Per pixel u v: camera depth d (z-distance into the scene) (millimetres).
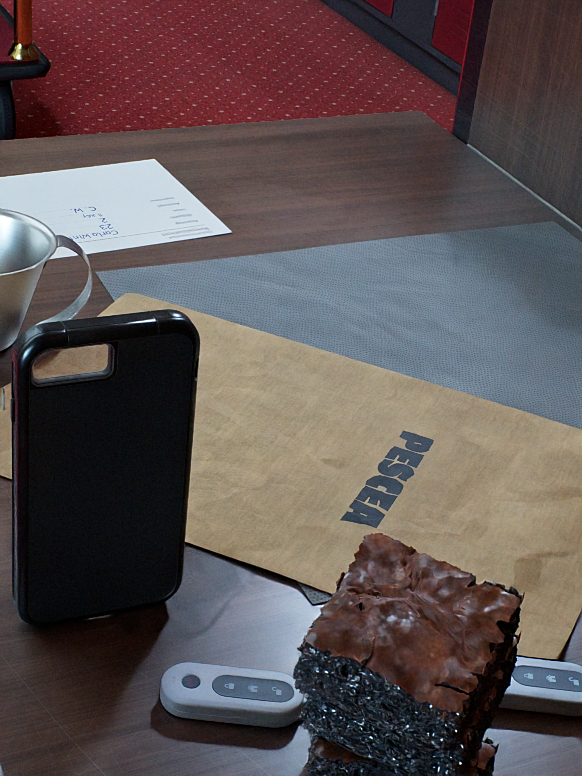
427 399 904
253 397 886
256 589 731
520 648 704
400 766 558
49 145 1203
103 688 659
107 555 678
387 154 1262
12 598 684
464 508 807
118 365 623
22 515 646
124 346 619
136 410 639
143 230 1079
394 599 554
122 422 640
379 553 572
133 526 675
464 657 536
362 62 3846
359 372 924
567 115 1160
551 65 1170
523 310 1026
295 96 3566
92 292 987
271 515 783
